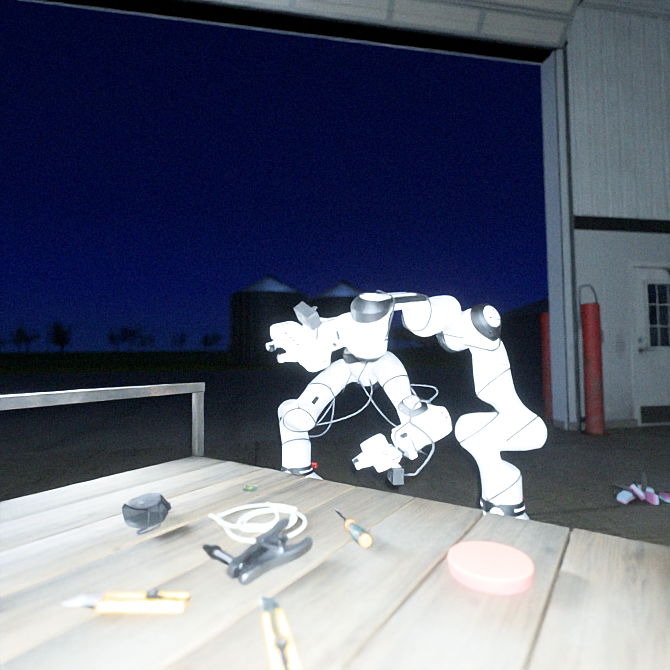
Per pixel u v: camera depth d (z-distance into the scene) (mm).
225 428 5734
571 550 869
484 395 1277
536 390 10988
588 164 5507
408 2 4890
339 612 668
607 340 5441
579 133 5507
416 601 698
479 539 929
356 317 1069
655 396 5540
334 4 4807
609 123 5598
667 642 591
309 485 1332
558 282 5448
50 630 635
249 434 5268
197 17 4888
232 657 571
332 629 626
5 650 593
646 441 4544
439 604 689
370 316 1049
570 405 5272
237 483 1356
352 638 606
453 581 758
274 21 4960
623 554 849
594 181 5492
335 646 590
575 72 5515
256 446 4560
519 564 766
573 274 5311
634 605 678
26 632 632
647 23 5759
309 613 666
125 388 1500
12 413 7625
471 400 8813
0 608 693
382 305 1055
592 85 5578
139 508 1008
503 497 1187
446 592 724
